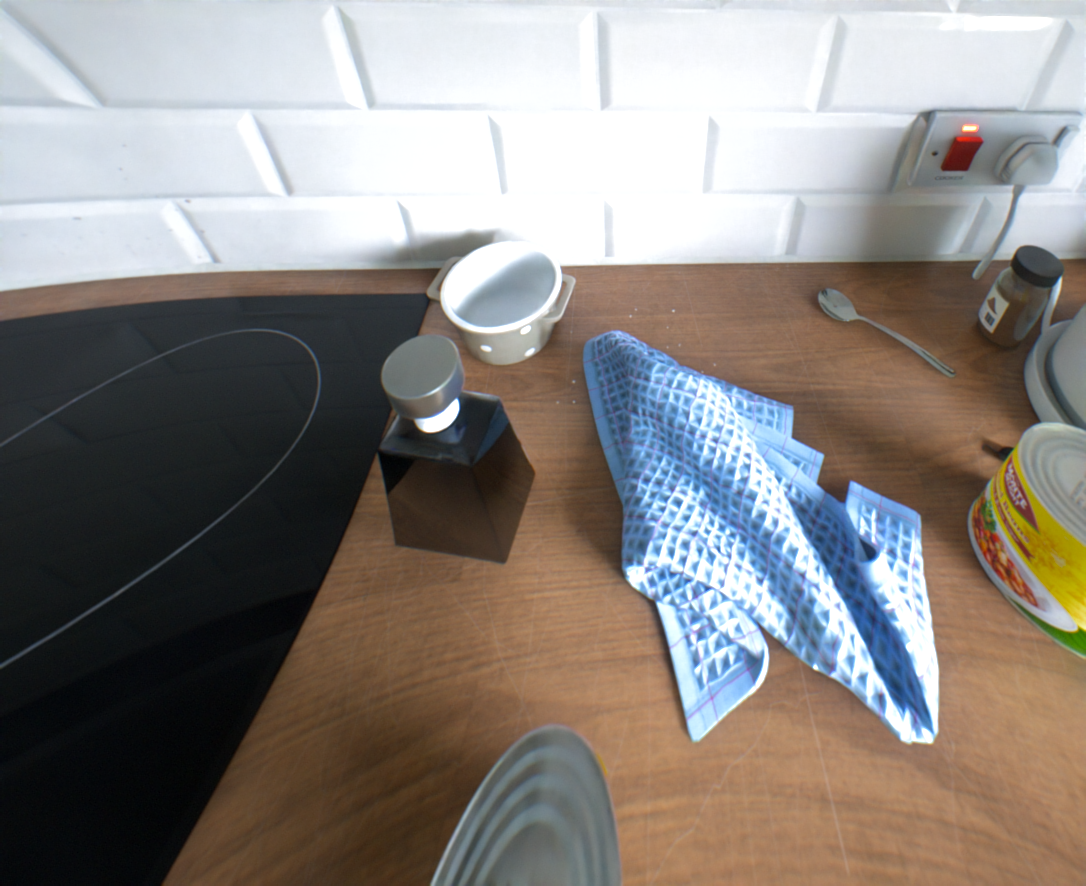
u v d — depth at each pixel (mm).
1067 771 359
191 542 408
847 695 358
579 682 354
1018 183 548
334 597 385
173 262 586
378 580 389
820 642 353
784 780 337
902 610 355
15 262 570
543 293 569
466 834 257
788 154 553
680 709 348
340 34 461
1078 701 376
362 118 505
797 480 436
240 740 351
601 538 410
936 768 348
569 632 369
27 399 493
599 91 506
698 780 334
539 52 476
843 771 342
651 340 546
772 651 367
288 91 483
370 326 538
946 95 525
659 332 553
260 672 363
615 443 460
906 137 553
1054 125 540
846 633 353
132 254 576
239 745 351
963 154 546
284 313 546
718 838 326
